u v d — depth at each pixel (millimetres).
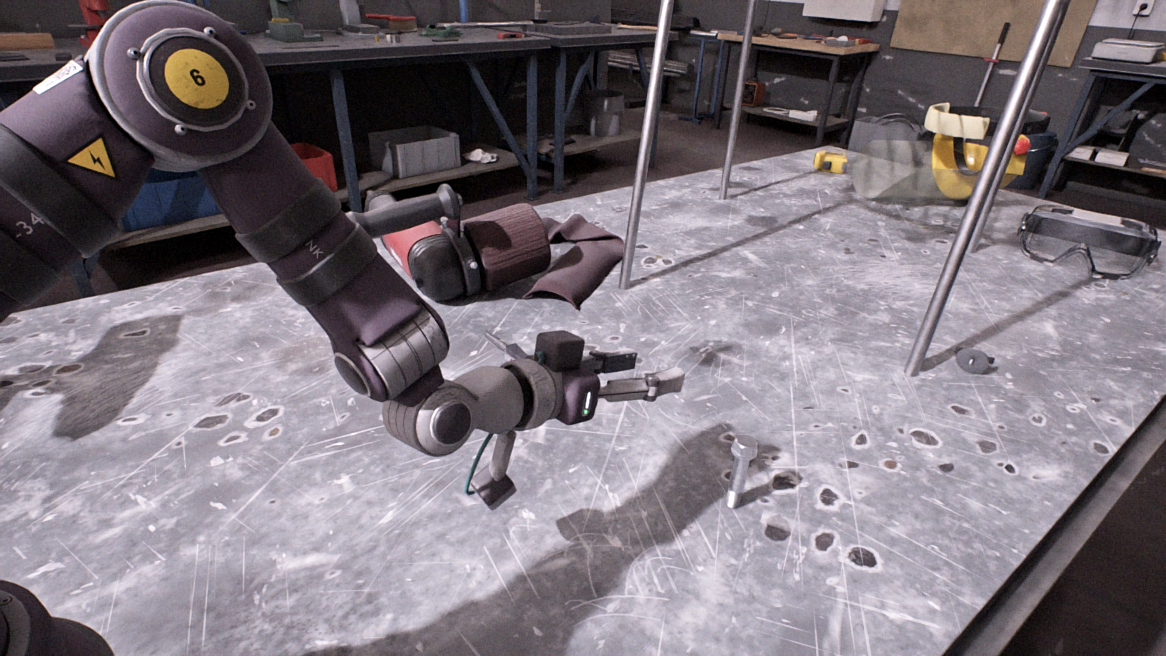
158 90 228
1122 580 1491
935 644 441
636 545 506
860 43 4835
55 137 218
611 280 930
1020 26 4244
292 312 808
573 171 4238
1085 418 681
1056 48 4149
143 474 550
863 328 835
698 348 773
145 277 2630
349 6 2955
